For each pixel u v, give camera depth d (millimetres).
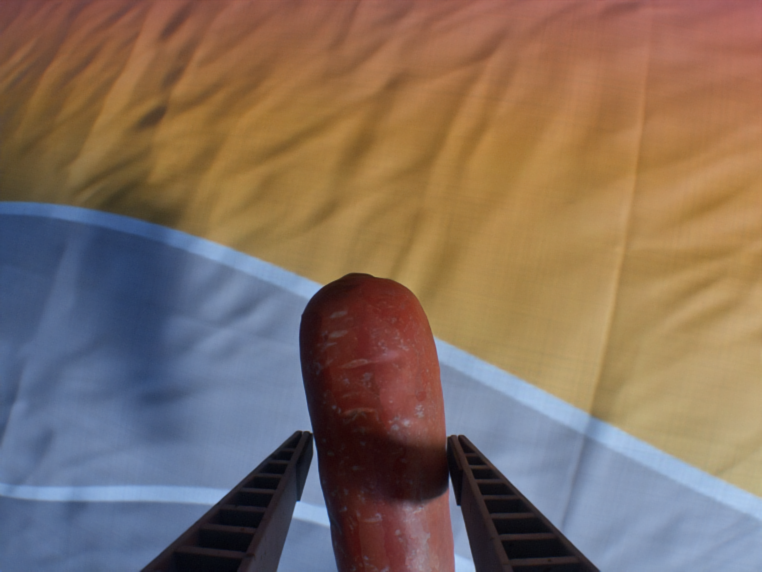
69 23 372
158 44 343
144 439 318
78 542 328
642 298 254
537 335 265
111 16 359
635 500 245
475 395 270
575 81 270
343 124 302
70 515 331
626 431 250
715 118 250
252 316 306
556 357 262
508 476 263
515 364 267
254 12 325
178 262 322
